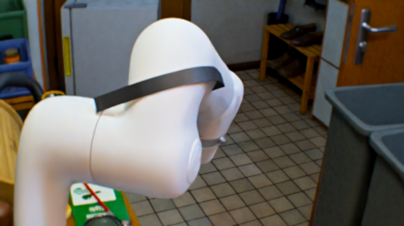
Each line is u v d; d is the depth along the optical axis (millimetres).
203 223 2318
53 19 3105
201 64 449
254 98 3465
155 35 452
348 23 1800
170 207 2411
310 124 3179
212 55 468
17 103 2015
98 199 1047
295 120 3218
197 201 2461
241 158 2811
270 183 2614
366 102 1651
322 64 3025
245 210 2413
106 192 1081
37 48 2577
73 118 448
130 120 437
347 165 1514
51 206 479
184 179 442
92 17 2318
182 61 440
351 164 1493
